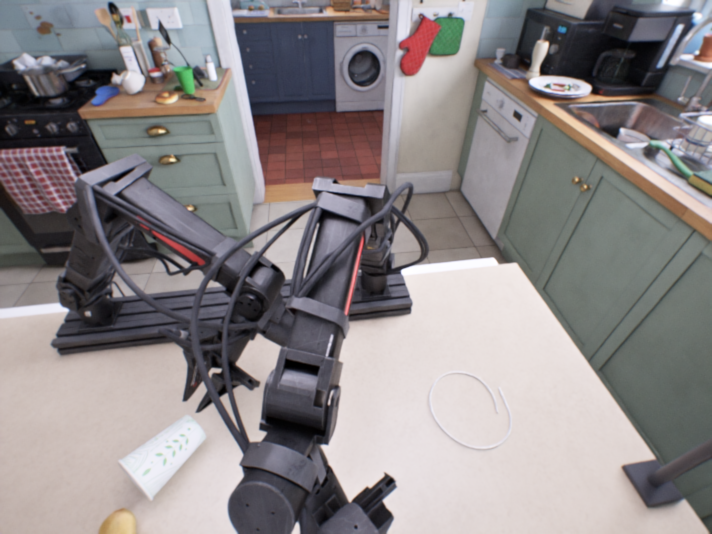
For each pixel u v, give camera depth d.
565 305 1.608
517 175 1.889
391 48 2.167
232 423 0.355
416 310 0.851
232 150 1.920
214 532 0.537
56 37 1.876
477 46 2.151
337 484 0.387
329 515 0.346
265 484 0.301
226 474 0.595
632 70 1.702
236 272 0.525
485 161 2.211
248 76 3.649
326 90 3.837
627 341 1.293
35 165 1.638
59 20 1.831
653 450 1.216
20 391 0.702
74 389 0.705
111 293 0.791
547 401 0.686
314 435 0.362
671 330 1.124
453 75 2.247
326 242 0.403
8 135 1.607
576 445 0.627
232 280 0.532
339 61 3.666
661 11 1.459
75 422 0.658
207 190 1.926
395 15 2.013
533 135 1.721
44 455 0.617
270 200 2.709
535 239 1.789
